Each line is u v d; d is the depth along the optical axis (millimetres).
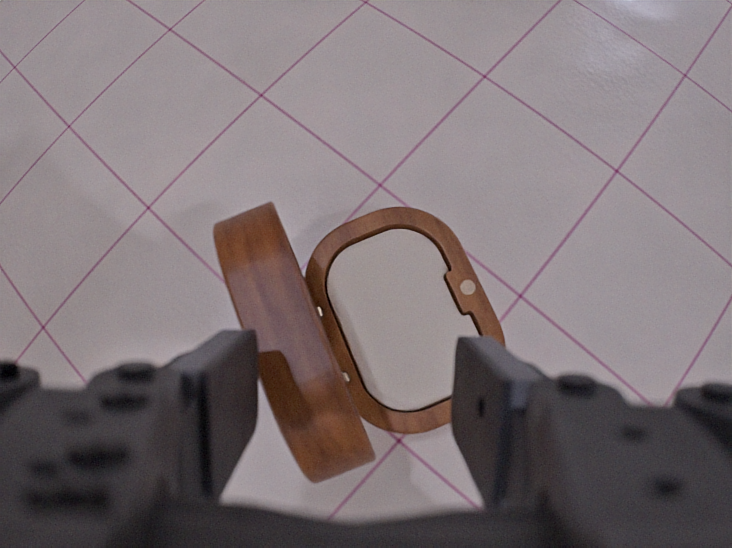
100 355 200
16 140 233
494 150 213
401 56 228
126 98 233
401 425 167
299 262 205
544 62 224
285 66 231
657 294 193
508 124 216
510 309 196
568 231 202
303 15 239
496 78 223
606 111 216
